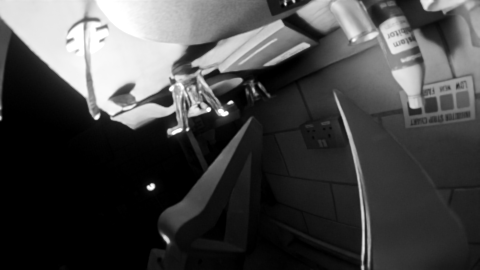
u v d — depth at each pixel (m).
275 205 0.954
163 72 0.205
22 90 0.338
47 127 0.972
